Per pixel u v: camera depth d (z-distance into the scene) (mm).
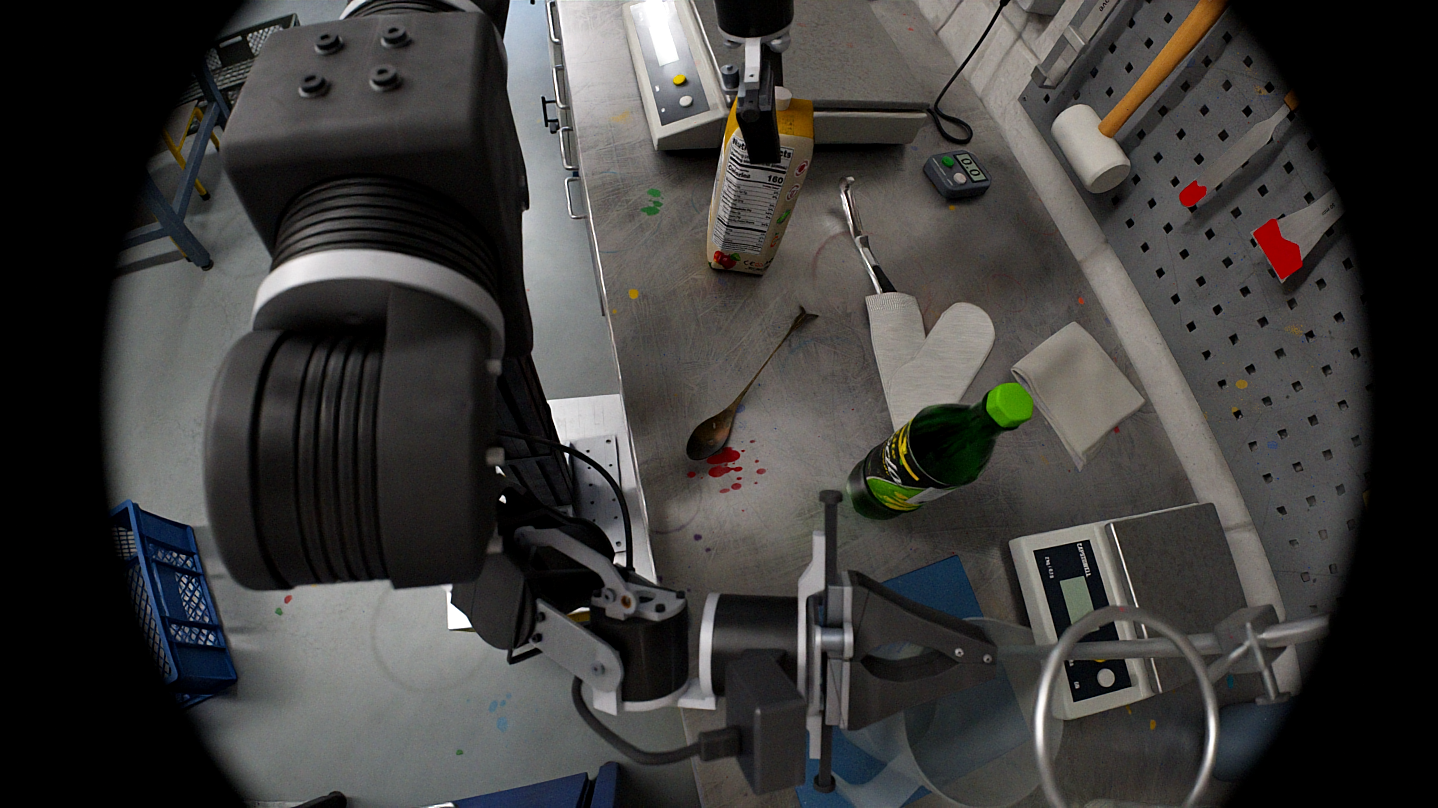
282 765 1005
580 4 774
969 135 794
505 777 1096
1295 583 495
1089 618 231
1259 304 510
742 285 612
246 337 176
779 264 633
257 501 166
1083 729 478
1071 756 466
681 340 570
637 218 624
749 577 485
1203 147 534
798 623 288
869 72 693
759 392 561
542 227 1677
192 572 1078
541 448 584
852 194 701
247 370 163
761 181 487
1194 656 232
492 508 203
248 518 155
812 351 593
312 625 1137
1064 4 680
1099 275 727
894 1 935
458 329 210
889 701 289
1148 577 483
